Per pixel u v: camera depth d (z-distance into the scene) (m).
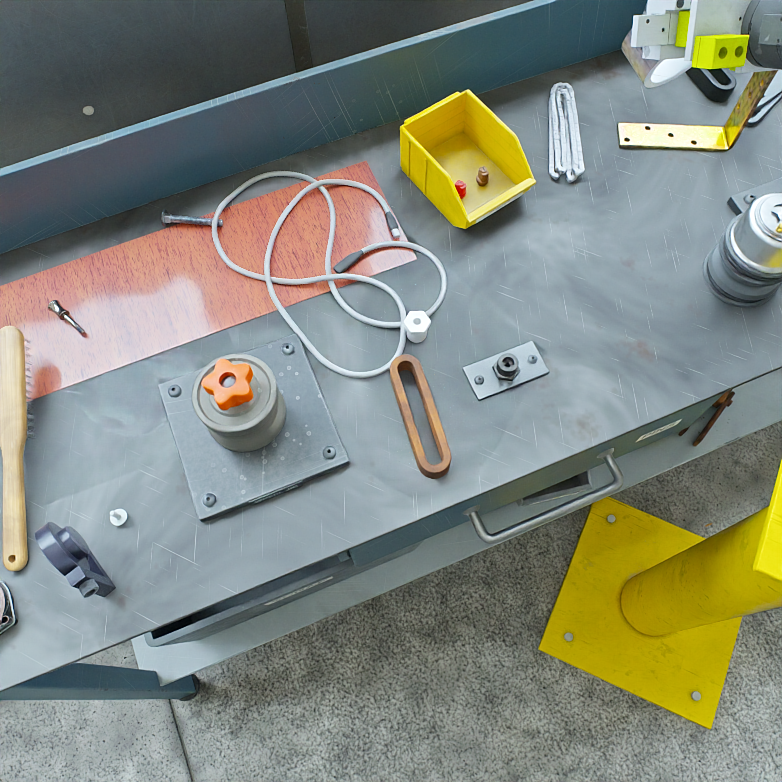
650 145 0.936
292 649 1.546
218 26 0.906
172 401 0.793
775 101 0.962
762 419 1.475
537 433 0.784
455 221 0.883
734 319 0.836
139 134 0.817
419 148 0.850
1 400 0.762
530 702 1.495
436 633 1.555
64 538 0.666
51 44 0.837
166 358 0.828
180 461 0.777
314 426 0.778
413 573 1.362
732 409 1.485
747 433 1.463
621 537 1.619
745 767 1.436
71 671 0.950
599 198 0.909
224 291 0.861
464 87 0.960
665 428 0.873
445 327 0.838
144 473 0.773
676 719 1.476
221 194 0.922
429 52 0.882
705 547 1.144
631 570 1.589
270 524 0.748
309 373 0.804
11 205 0.831
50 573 0.731
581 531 1.638
